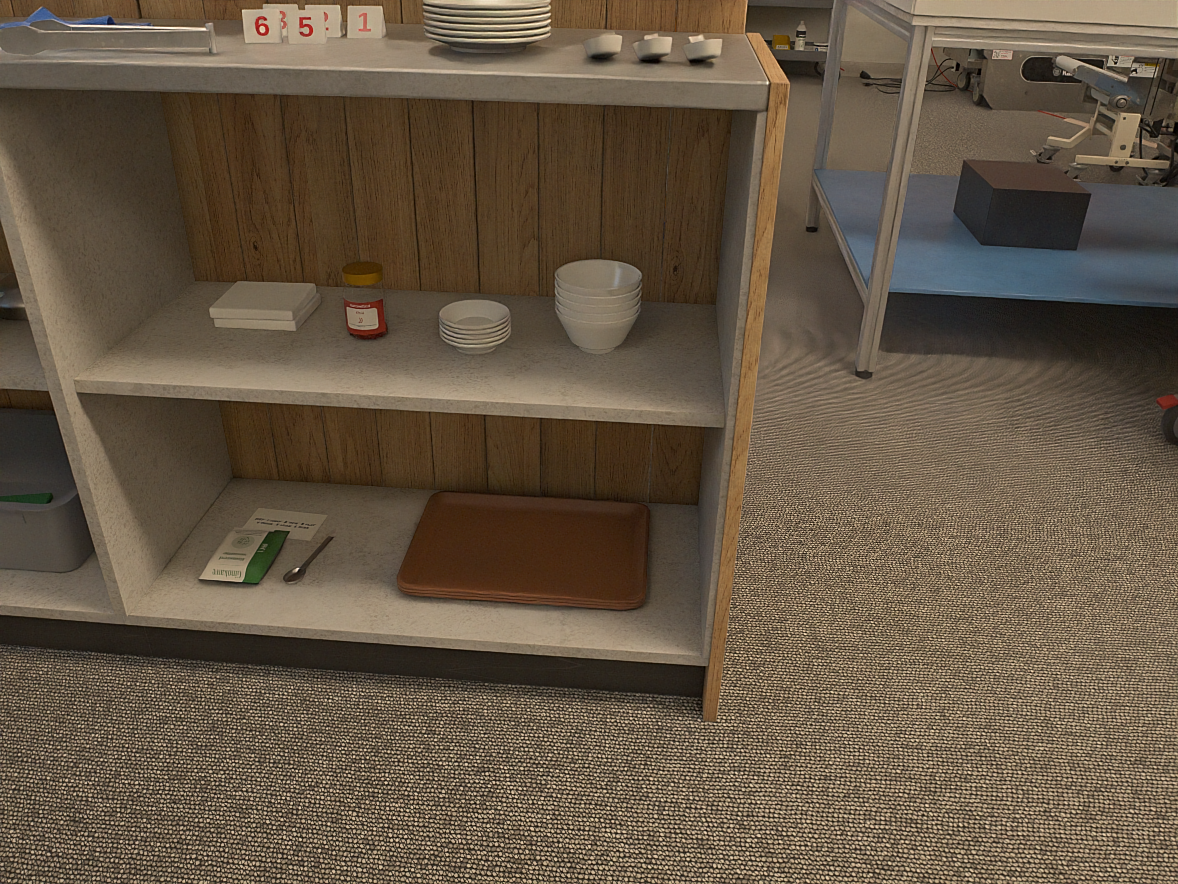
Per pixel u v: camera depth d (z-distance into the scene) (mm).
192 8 1352
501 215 1470
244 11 1141
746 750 1371
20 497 1649
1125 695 1478
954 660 1542
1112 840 1245
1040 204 2609
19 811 1246
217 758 1335
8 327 1384
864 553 1792
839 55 3212
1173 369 2545
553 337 1390
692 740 1385
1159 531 1874
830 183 3230
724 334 1291
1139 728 1418
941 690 1483
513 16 1064
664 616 1440
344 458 1712
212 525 1618
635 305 1310
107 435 1332
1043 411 2313
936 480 2025
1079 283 2429
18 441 1680
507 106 1389
